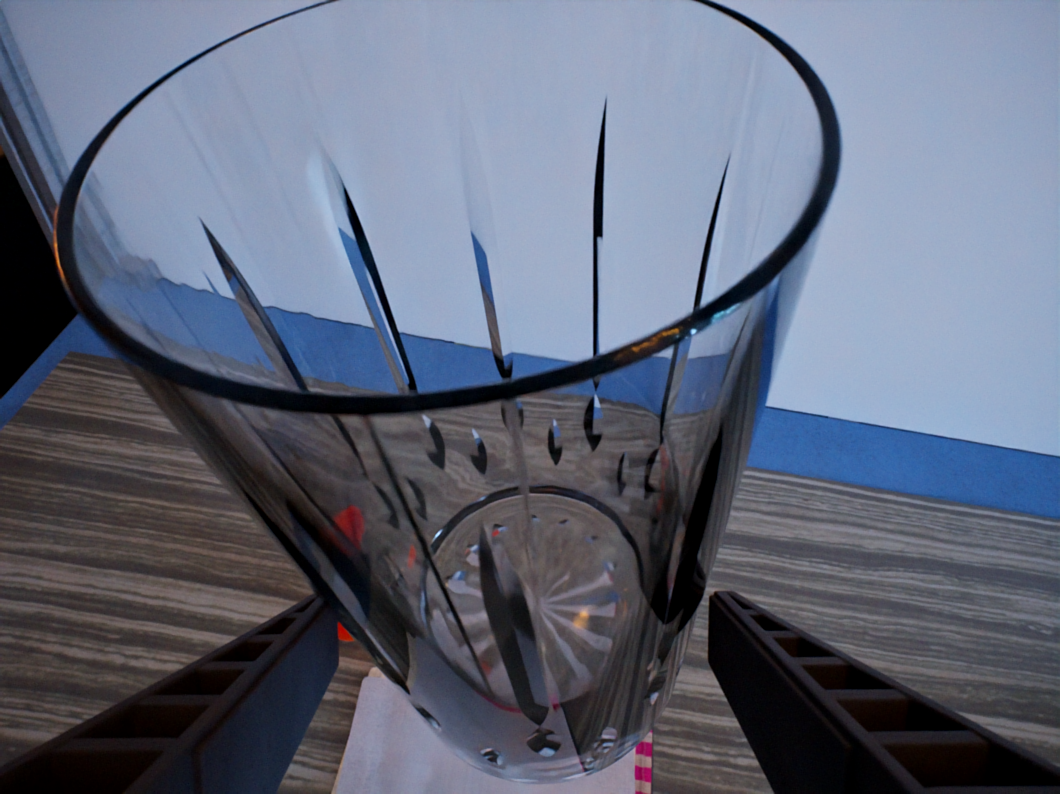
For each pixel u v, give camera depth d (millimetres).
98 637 469
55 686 445
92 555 508
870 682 90
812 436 690
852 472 664
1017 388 653
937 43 443
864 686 91
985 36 437
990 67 450
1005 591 588
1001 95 462
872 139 494
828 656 98
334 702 459
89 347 652
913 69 456
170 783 69
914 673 525
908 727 83
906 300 593
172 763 69
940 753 73
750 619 111
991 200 517
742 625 111
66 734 75
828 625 544
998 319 597
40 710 434
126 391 618
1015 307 585
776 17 443
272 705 94
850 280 585
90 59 520
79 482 549
